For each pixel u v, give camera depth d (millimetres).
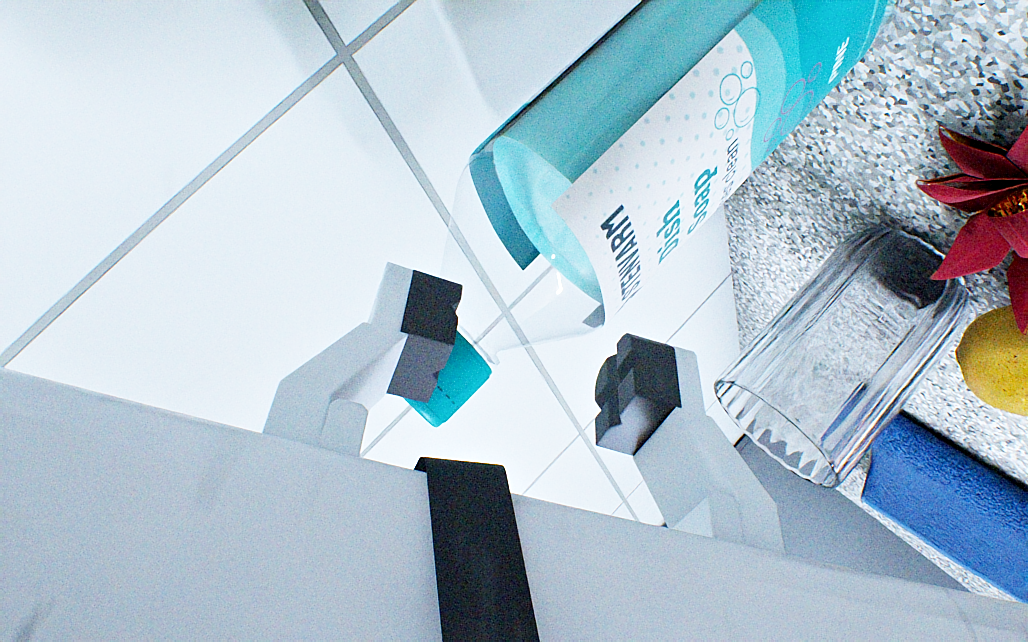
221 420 256
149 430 90
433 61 235
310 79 209
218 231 215
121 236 196
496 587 89
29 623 73
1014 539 405
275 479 92
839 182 328
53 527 79
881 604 112
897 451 444
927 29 233
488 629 84
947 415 407
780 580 109
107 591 77
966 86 238
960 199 239
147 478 86
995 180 234
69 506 81
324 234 243
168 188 198
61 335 199
